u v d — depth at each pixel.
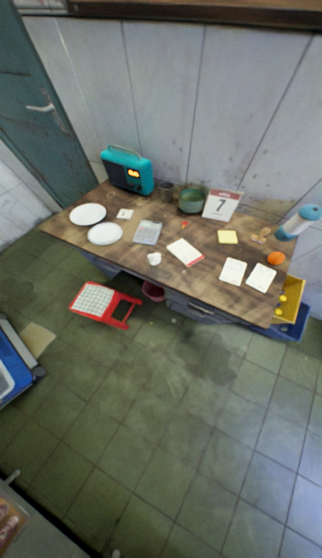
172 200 0.683
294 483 0.801
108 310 0.795
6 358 0.863
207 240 0.584
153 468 0.825
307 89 0.305
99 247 0.565
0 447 0.850
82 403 0.952
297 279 0.839
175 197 0.693
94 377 1.017
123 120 0.519
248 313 0.464
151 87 0.409
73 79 0.467
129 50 0.362
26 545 0.574
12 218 1.395
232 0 0.250
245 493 0.783
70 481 0.796
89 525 0.727
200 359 1.073
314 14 0.230
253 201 0.585
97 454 0.847
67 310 1.214
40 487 0.783
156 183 0.713
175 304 0.888
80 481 0.797
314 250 0.656
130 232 0.598
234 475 0.814
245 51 0.296
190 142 0.495
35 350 1.082
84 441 0.871
